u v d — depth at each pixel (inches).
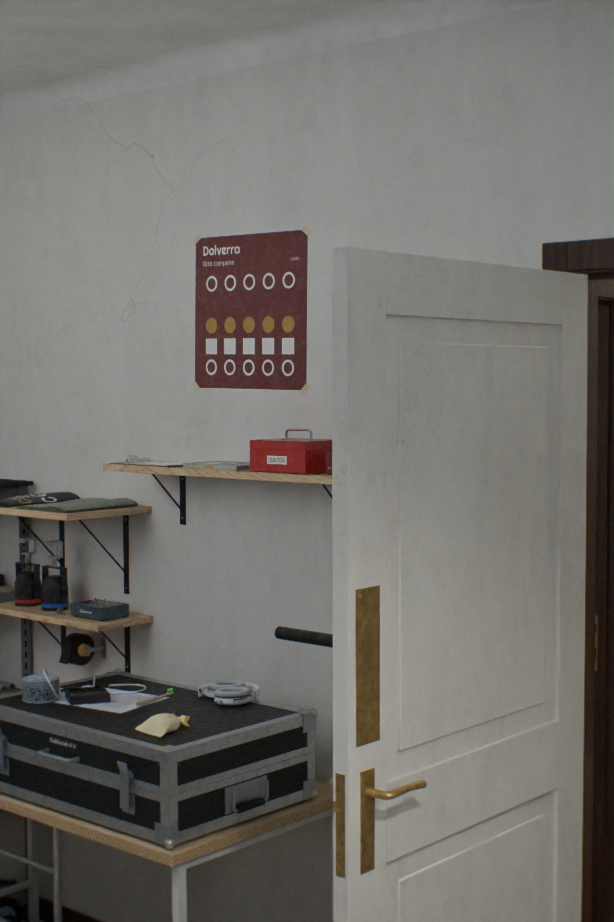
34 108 176.07
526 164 128.07
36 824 179.03
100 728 133.63
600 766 173.06
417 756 107.25
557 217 126.15
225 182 154.12
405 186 137.51
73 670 176.15
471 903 113.48
